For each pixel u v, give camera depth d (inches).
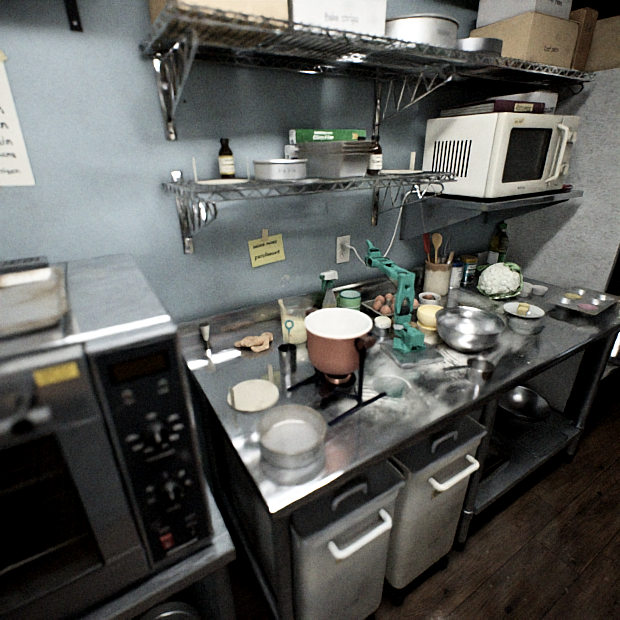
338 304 60.69
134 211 43.48
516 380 43.33
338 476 31.10
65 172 38.81
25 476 36.59
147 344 23.06
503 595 53.59
